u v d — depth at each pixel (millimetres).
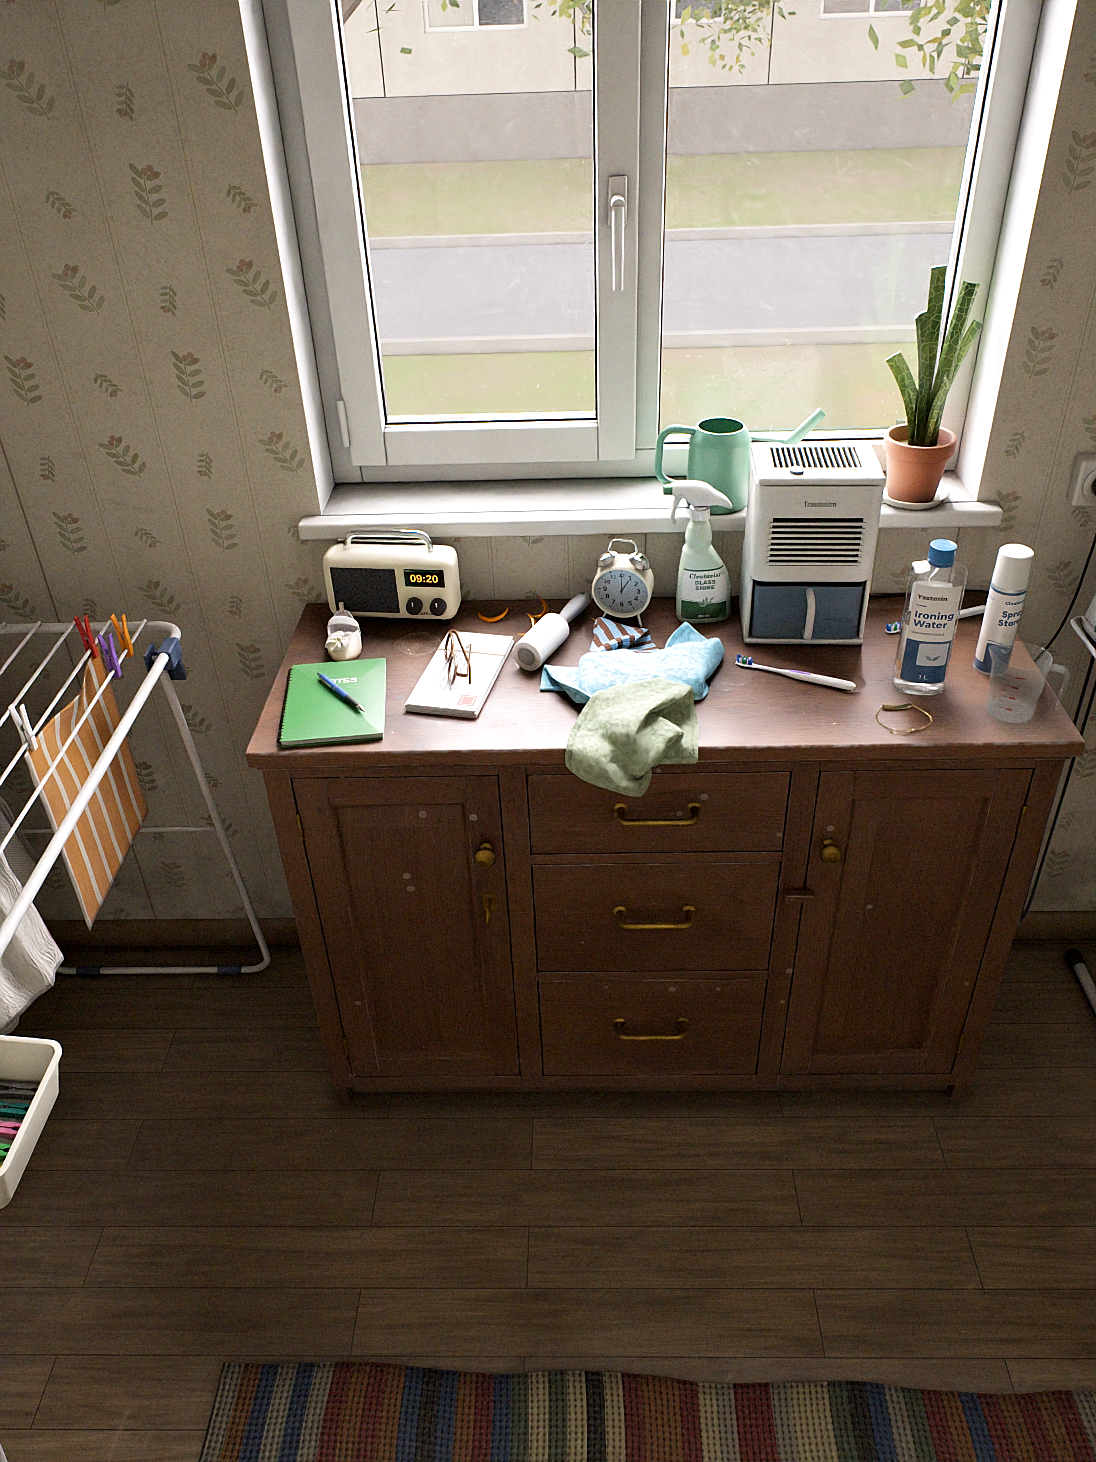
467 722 1664
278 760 1622
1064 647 2025
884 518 1845
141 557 1955
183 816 2293
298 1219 1948
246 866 2370
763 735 1614
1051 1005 2281
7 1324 1813
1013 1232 1888
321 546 1936
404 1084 2072
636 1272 1852
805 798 1665
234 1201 1979
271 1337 1784
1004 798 1660
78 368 1765
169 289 1694
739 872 1754
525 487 1971
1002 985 2327
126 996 2376
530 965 1882
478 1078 2058
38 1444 1666
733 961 1869
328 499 1955
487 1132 2078
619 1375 1711
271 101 1631
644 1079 2051
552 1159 2028
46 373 1771
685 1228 1912
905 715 1644
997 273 1756
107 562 1961
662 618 1899
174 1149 2069
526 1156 2035
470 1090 2149
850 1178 1979
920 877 1755
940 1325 1767
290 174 1710
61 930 2471
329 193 1704
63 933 2476
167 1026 2306
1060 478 1841
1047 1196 1940
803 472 1655
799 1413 1660
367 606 1883
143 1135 2096
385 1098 2146
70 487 1881
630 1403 1678
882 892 1775
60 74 1533
